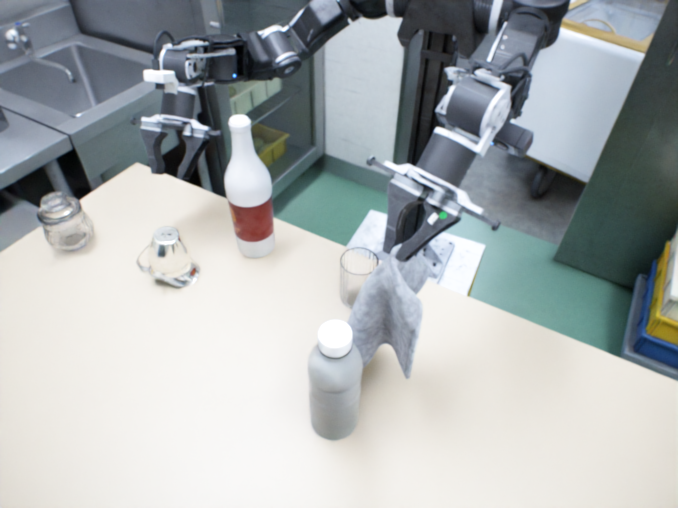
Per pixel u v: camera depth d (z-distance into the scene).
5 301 0.872
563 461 0.682
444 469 0.673
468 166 0.555
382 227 1.477
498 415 0.731
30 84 1.558
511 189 2.402
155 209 1.061
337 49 2.023
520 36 0.753
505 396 0.753
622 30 2.263
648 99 1.499
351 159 2.354
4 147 1.175
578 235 1.913
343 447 0.693
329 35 0.957
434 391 0.758
